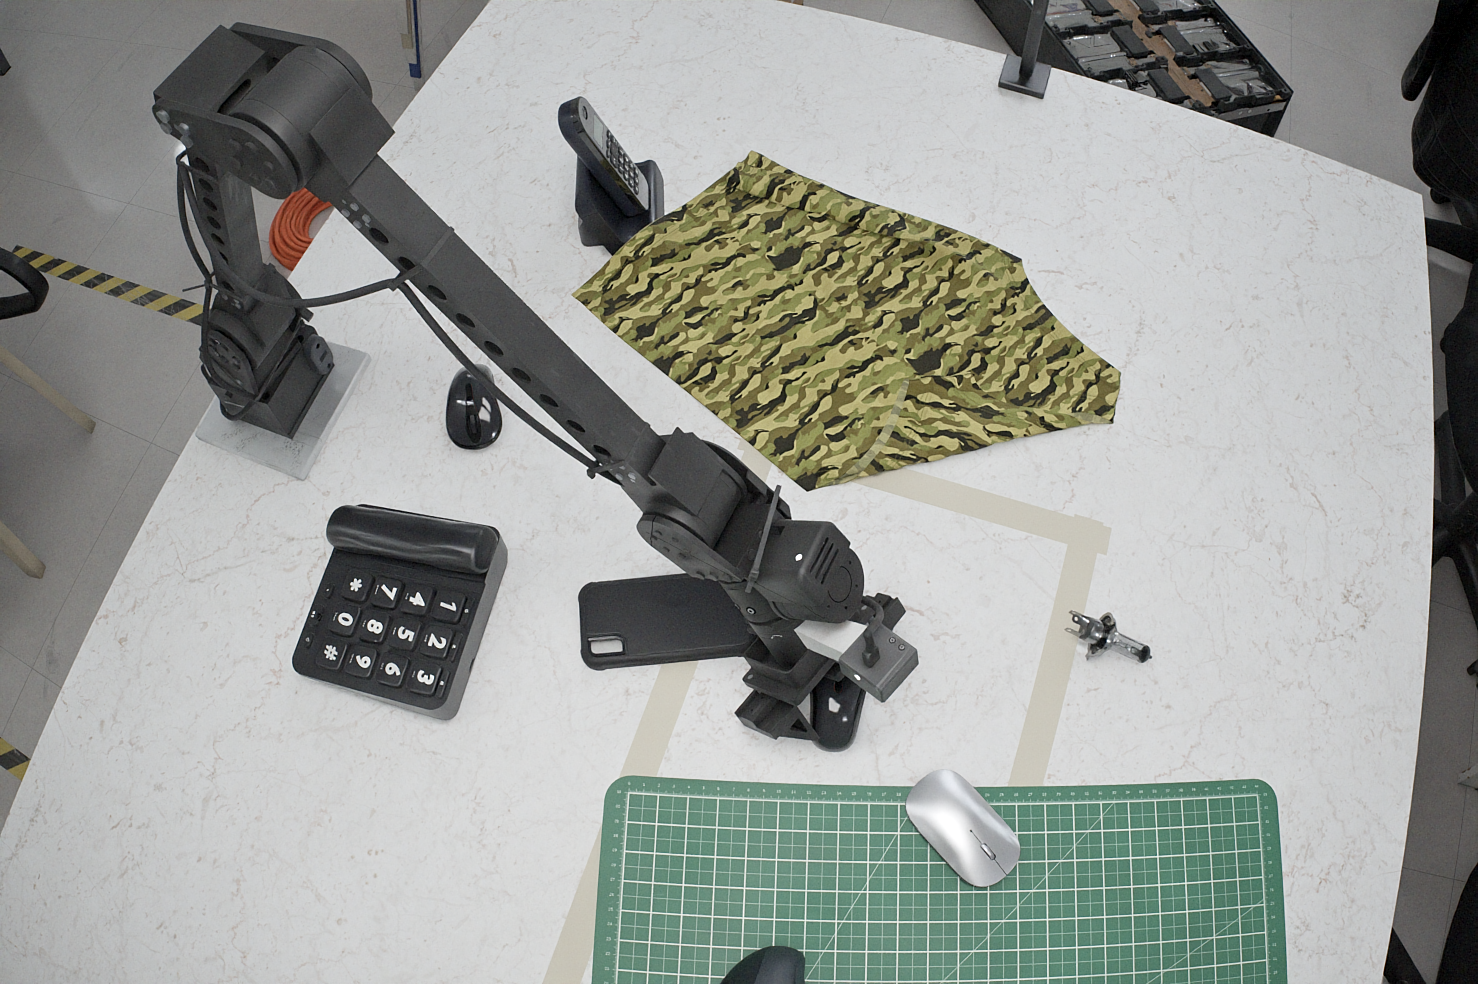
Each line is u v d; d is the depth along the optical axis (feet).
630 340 3.691
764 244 3.900
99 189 7.499
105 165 7.631
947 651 3.198
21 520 6.070
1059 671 3.171
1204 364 3.713
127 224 7.303
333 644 3.038
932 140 4.188
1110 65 7.558
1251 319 3.818
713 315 3.745
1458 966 3.592
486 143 4.149
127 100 8.018
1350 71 8.427
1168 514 3.427
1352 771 3.010
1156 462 3.518
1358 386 3.693
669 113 4.231
